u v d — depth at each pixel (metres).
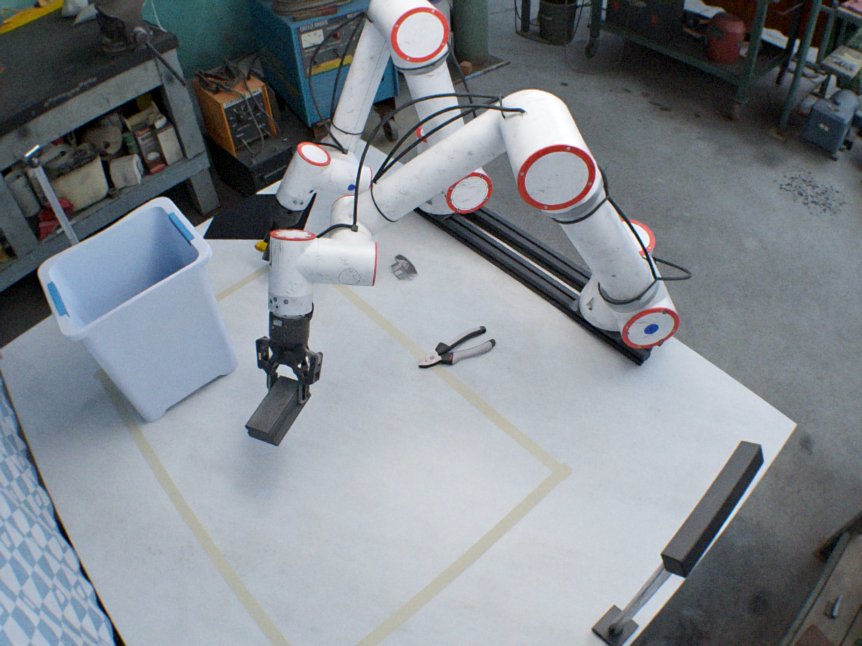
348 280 1.069
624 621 0.892
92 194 2.497
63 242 2.457
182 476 1.196
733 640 1.571
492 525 1.111
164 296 1.113
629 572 1.032
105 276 1.245
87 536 1.102
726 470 0.595
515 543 1.085
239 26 4.117
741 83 3.257
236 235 1.688
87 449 1.239
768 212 2.846
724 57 3.355
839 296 2.454
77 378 1.372
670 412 1.251
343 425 1.268
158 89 2.832
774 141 3.291
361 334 1.429
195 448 1.240
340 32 2.743
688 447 1.193
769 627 1.580
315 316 1.473
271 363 1.131
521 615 0.995
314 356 1.094
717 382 1.293
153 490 1.174
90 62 2.225
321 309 1.487
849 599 1.404
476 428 1.251
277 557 1.080
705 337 2.339
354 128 1.391
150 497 1.163
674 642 1.591
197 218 2.975
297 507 1.148
